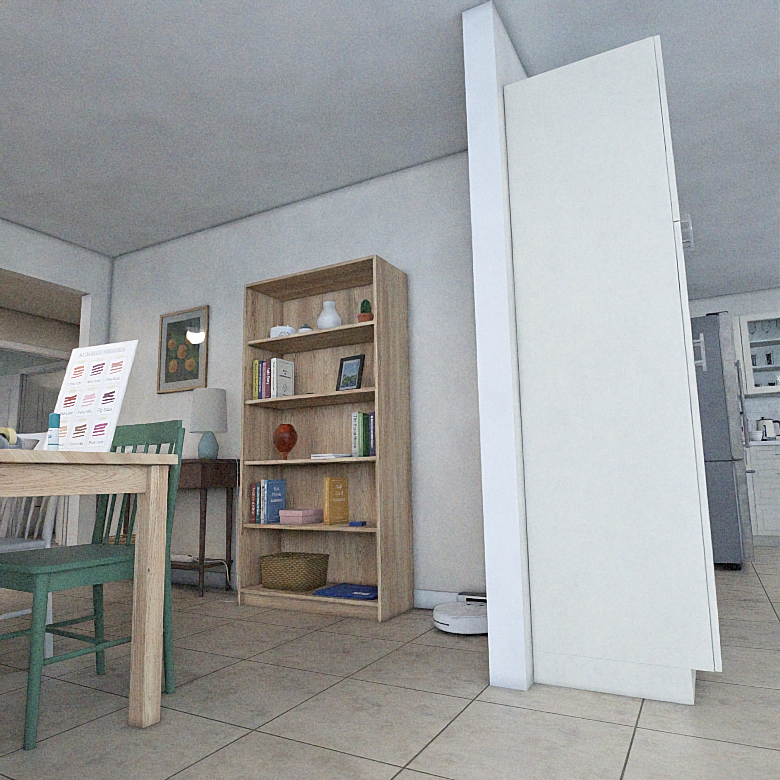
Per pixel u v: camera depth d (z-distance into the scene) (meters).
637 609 1.739
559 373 1.939
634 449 1.798
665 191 1.846
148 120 2.825
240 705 1.712
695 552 1.684
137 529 1.656
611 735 1.465
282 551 3.406
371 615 2.731
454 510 2.934
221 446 3.756
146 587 1.610
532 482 1.938
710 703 1.649
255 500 3.200
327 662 2.103
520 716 1.596
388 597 2.746
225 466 3.531
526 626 1.839
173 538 3.866
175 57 2.405
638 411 1.806
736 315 5.754
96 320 4.392
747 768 1.279
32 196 3.547
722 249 4.620
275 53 2.397
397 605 2.815
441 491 2.981
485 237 2.040
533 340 1.996
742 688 1.755
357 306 3.361
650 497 1.760
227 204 3.716
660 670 1.689
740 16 2.232
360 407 3.267
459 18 2.230
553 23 2.261
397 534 2.878
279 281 3.260
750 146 3.145
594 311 1.908
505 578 1.861
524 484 1.955
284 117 2.829
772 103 2.773
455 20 2.239
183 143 3.028
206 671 2.023
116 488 1.574
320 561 3.103
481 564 2.833
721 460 3.924
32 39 2.280
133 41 2.309
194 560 3.474
